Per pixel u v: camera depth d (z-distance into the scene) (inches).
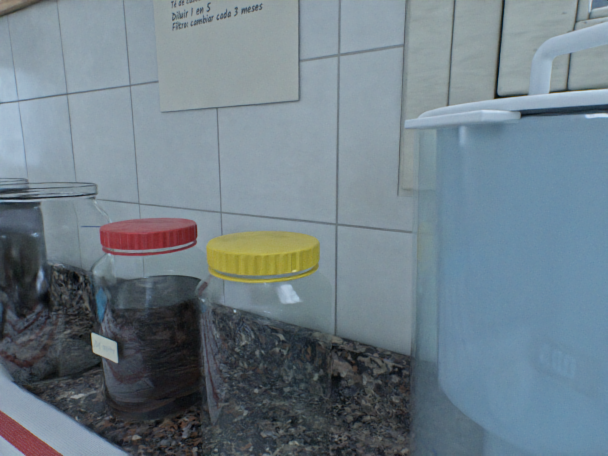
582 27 10.06
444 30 12.04
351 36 14.05
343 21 14.13
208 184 18.86
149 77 19.98
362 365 14.88
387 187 14.13
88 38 22.17
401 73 13.30
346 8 14.00
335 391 15.72
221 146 18.07
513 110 5.11
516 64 10.91
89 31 22.03
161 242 13.93
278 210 16.86
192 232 15.07
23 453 12.95
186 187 19.71
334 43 14.43
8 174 29.73
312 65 15.03
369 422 14.69
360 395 15.12
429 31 12.26
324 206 15.63
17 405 15.57
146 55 19.87
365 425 14.53
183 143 19.37
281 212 16.79
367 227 14.77
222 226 18.77
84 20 22.12
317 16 14.64
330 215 15.54
